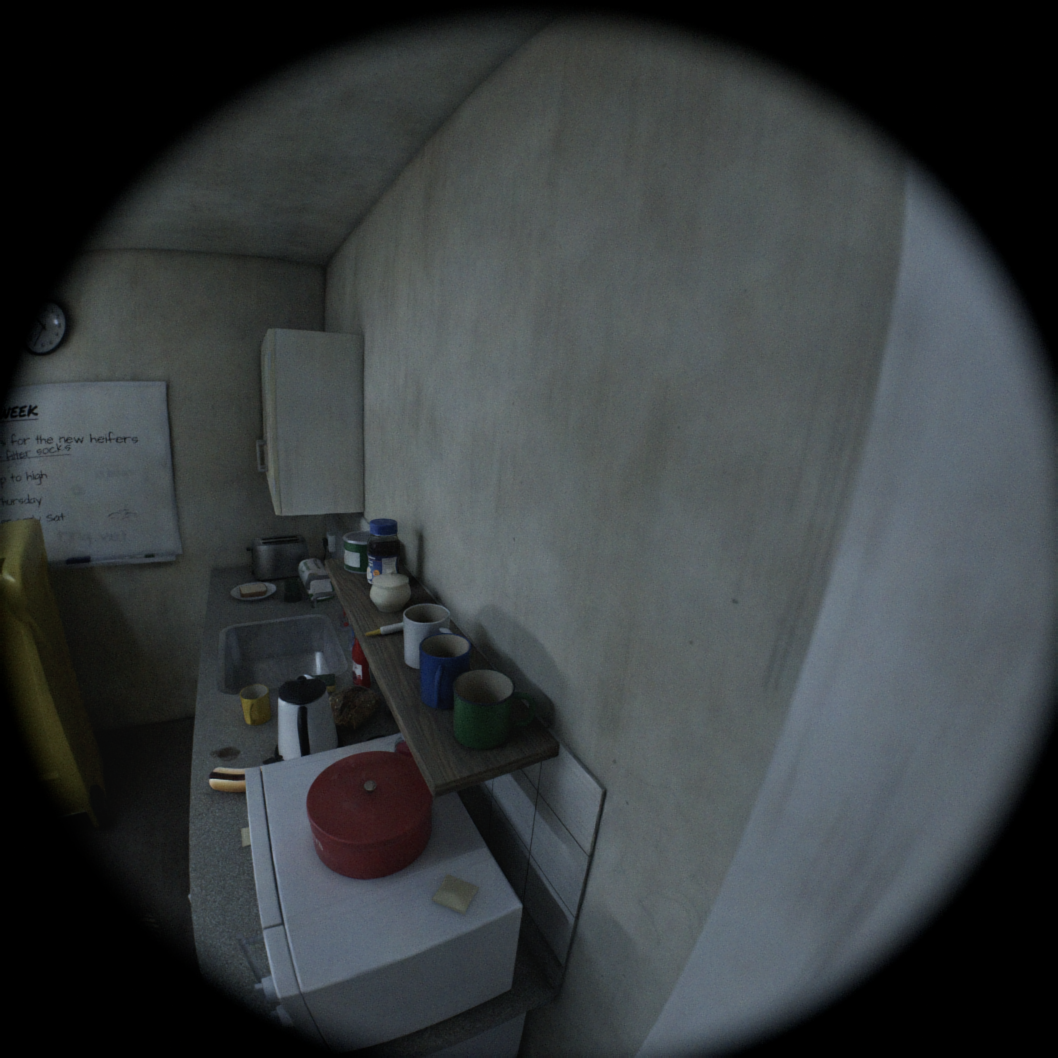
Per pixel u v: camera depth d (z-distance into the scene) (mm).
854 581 204
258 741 1281
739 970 265
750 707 424
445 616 877
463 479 941
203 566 2366
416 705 750
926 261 163
